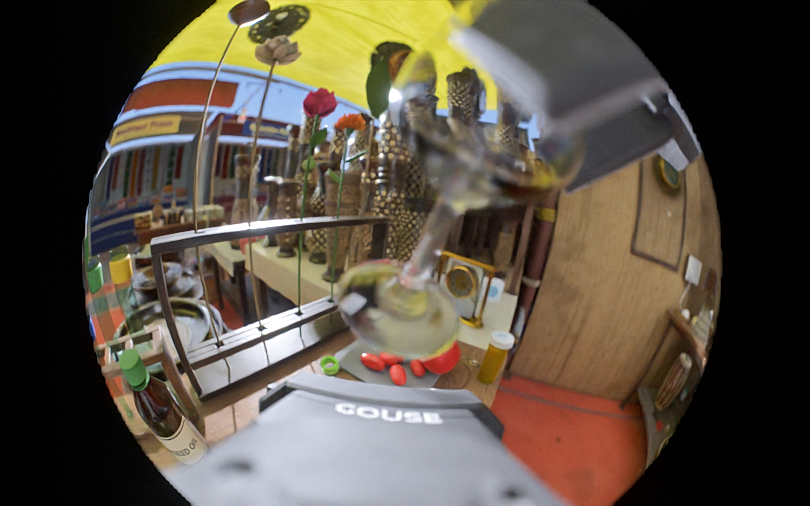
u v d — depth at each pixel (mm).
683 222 544
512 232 914
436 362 304
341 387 95
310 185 930
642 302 810
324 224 335
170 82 987
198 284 749
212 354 206
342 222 366
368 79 325
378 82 344
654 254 735
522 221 1311
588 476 446
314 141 278
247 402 215
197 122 3267
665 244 672
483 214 1195
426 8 1188
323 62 2120
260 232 245
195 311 459
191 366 176
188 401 149
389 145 548
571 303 1090
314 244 845
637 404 771
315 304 392
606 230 914
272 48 155
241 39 1134
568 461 599
